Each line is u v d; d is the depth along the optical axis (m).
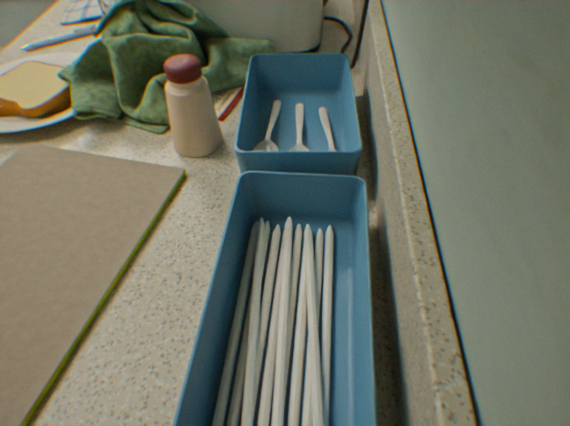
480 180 0.225
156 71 0.599
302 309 0.357
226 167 0.502
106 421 0.309
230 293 0.367
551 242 0.157
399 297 0.315
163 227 0.438
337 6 0.825
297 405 0.304
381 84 0.436
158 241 0.425
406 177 0.335
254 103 0.565
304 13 0.624
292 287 0.372
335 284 0.382
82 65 0.555
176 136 0.502
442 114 0.296
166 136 0.546
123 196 0.460
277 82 0.594
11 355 0.337
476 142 0.232
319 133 0.537
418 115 0.365
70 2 0.868
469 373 0.232
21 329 0.352
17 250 0.411
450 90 0.280
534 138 0.171
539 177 0.166
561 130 0.152
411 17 0.403
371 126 0.500
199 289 0.386
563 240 0.149
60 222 0.435
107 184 0.473
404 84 0.427
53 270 0.393
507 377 0.188
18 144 0.541
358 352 0.324
